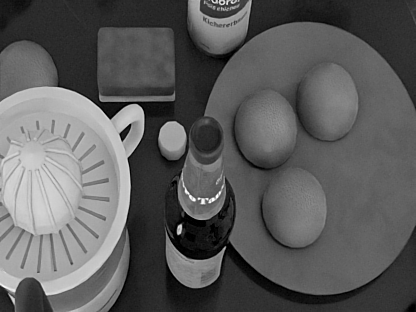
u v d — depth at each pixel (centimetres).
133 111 67.6
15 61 80.3
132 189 81.6
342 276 79.7
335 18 89.7
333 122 82.7
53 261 63.3
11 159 59.2
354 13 90.1
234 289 79.7
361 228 82.0
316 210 78.9
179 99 84.9
